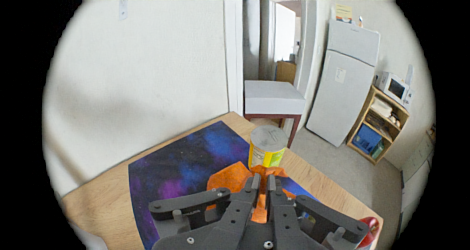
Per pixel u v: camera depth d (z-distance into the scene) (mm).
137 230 122
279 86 1023
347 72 780
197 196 67
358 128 1083
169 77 293
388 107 588
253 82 1098
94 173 188
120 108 226
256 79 2569
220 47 345
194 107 399
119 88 203
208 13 253
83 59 82
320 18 627
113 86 187
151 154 307
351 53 656
